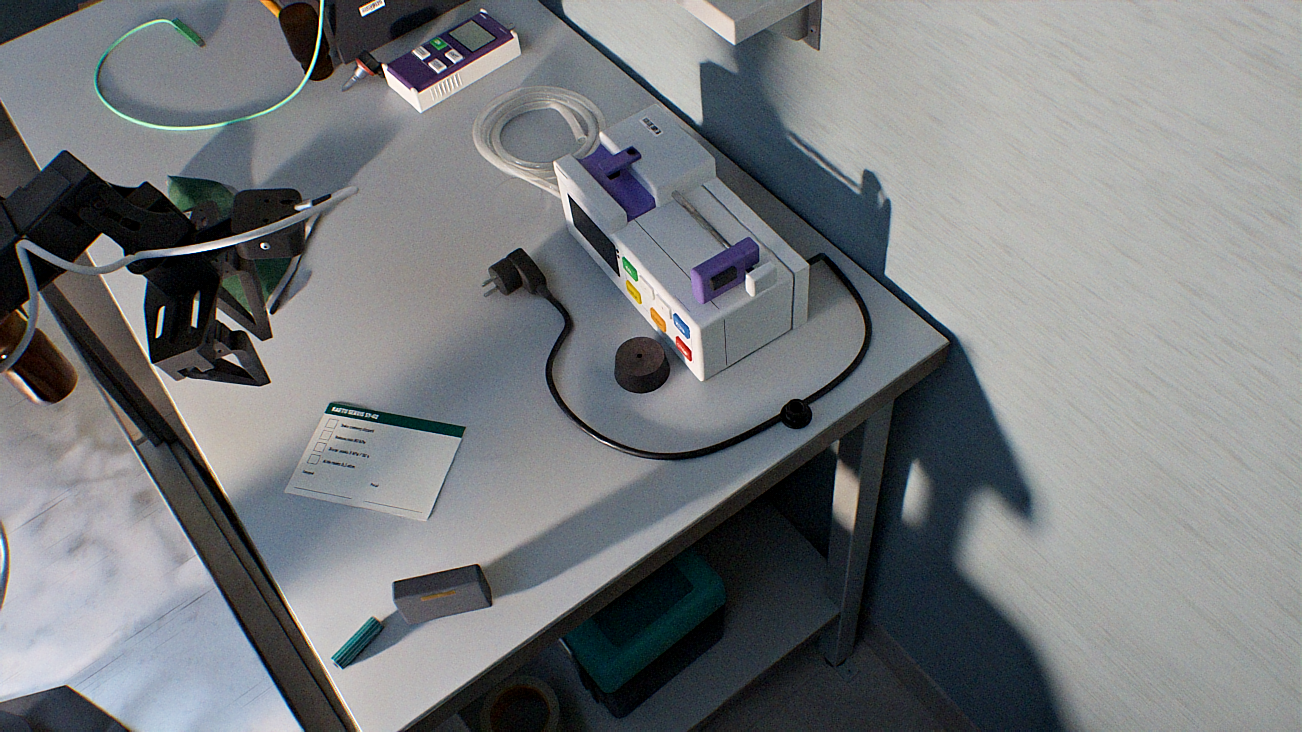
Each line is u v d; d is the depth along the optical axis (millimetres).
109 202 720
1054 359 962
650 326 1111
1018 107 831
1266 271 721
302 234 778
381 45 1423
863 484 1270
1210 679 1027
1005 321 992
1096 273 858
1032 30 777
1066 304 908
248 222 765
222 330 807
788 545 1623
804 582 1585
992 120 862
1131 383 894
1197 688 1053
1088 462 1002
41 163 1349
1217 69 670
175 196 1265
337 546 991
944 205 974
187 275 790
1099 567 1082
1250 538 875
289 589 970
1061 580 1157
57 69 1462
